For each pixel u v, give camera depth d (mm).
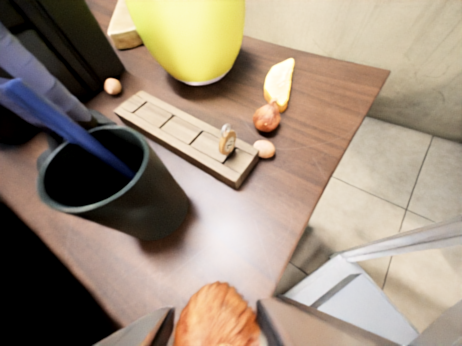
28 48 238
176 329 74
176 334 73
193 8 207
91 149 136
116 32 350
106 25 421
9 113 250
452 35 966
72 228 207
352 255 799
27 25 235
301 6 1184
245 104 281
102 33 285
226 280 171
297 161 226
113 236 199
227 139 182
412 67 1114
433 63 1063
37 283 185
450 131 1245
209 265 178
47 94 176
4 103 165
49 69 258
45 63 253
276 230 189
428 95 1168
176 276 176
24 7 224
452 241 432
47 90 175
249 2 1330
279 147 238
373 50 1146
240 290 167
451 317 197
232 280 171
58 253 196
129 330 63
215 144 220
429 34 999
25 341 165
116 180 182
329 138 238
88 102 306
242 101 284
